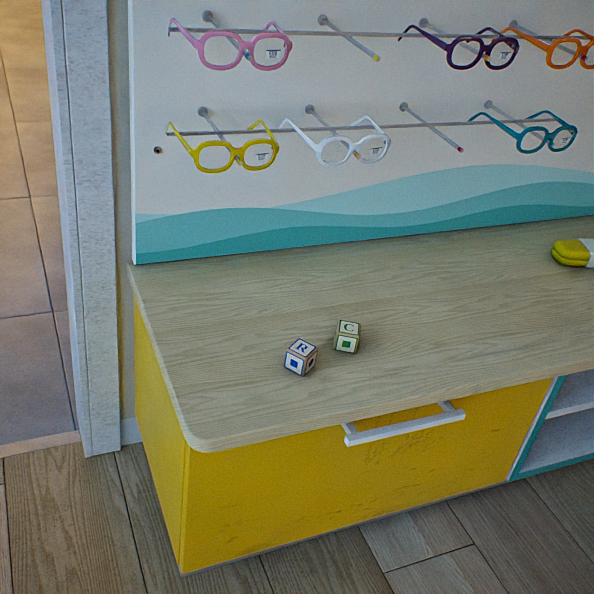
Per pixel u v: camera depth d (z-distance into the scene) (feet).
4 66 9.835
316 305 3.455
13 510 3.973
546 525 4.385
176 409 2.800
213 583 3.761
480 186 4.154
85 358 3.862
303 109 3.367
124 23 2.922
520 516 4.415
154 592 3.677
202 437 2.639
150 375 3.532
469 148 3.940
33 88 9.296
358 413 2.903
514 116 3.929
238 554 3.515
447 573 4.003
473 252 4.114
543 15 3.594
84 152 3.149
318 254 3.864
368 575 3.924
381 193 3.882
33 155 7.680
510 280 3.902
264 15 3.016
